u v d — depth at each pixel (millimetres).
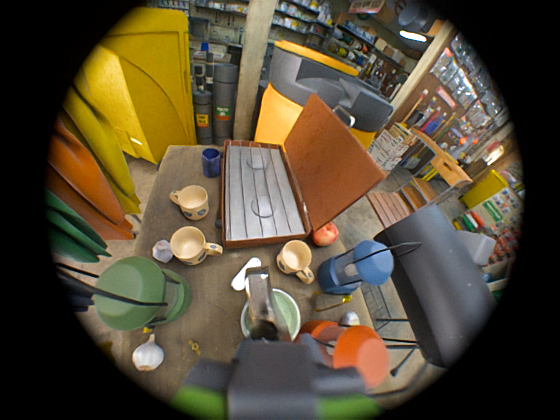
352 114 730
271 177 607
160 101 963
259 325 92
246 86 1356
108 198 326
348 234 1590
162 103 989
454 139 2745
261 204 502
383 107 708
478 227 2111
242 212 477
